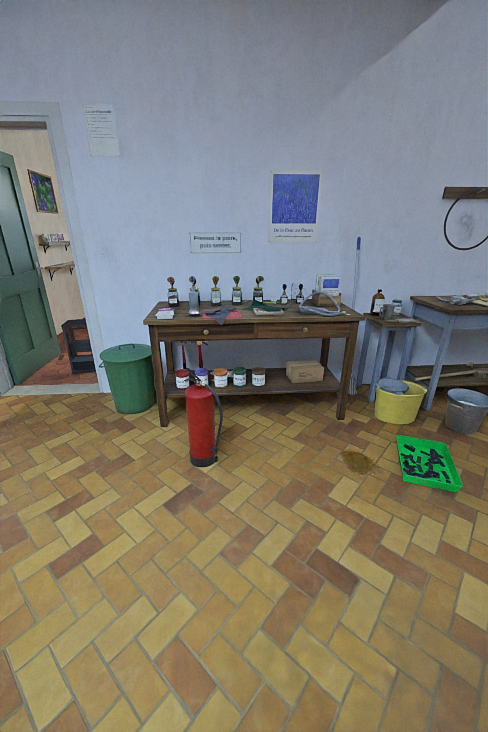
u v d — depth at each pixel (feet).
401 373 8.857
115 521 5.417
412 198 8.151
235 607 4.174
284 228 8.215
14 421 8.259
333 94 7.177
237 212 8.004
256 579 4.508
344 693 3.398
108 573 4.590
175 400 9.274
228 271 8.562
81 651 3.744
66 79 6.759
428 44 6.938
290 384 8.375
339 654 3.709
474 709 3.282
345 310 7.625
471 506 5.690
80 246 8.052
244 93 7.060
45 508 5.669
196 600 4.254
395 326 8.196
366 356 9.558
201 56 6.760
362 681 3.487
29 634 3.899
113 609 4.156
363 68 7.027
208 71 6.867
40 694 3.394
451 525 5.325
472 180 8.079
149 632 3.916
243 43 6.722
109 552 4.891
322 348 9.334
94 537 5.130
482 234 8.630
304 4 6.544
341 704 3.321
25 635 3.890
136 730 3.148
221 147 7.433
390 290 9.077
